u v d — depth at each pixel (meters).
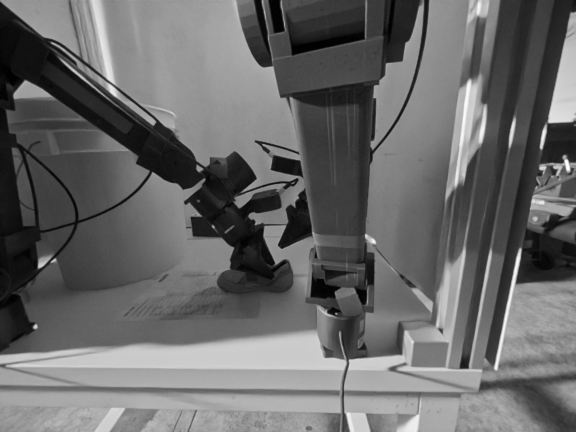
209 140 0.811
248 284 0.437
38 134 0.380
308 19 0.113
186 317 0.377
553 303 1.522
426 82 0.378
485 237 0.236
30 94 0.591
